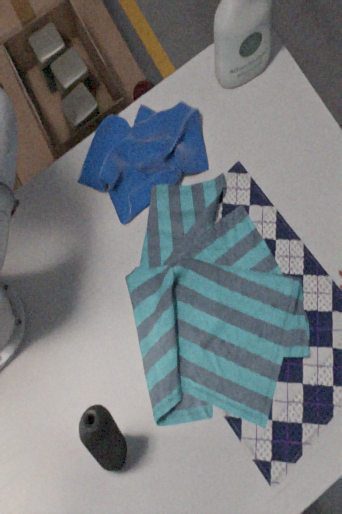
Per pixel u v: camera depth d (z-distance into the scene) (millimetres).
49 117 1661
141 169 1086
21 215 1097
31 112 1675
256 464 930
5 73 1722
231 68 1096
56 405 986
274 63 1153
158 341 970
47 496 943
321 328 987
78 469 952
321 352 975
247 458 936
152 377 963
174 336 972
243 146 1104
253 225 1050
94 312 1029
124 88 1674
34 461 961
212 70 1160
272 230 1046
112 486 940
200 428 956
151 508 925
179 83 1157
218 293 1007
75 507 935
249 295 1000
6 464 963
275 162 1089
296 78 1139
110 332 1016
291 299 987
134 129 1129
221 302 1002
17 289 1054
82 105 1530
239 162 1091
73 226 1082
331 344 977
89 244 1069
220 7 1028
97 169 1110
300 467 926
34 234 1084
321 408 948
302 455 931
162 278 1009
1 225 774
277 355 969
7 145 787
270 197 1068
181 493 928
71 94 1543
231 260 1034
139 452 952
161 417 964
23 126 1663
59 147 1496
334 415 943
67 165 1122
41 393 994
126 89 1673
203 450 945
